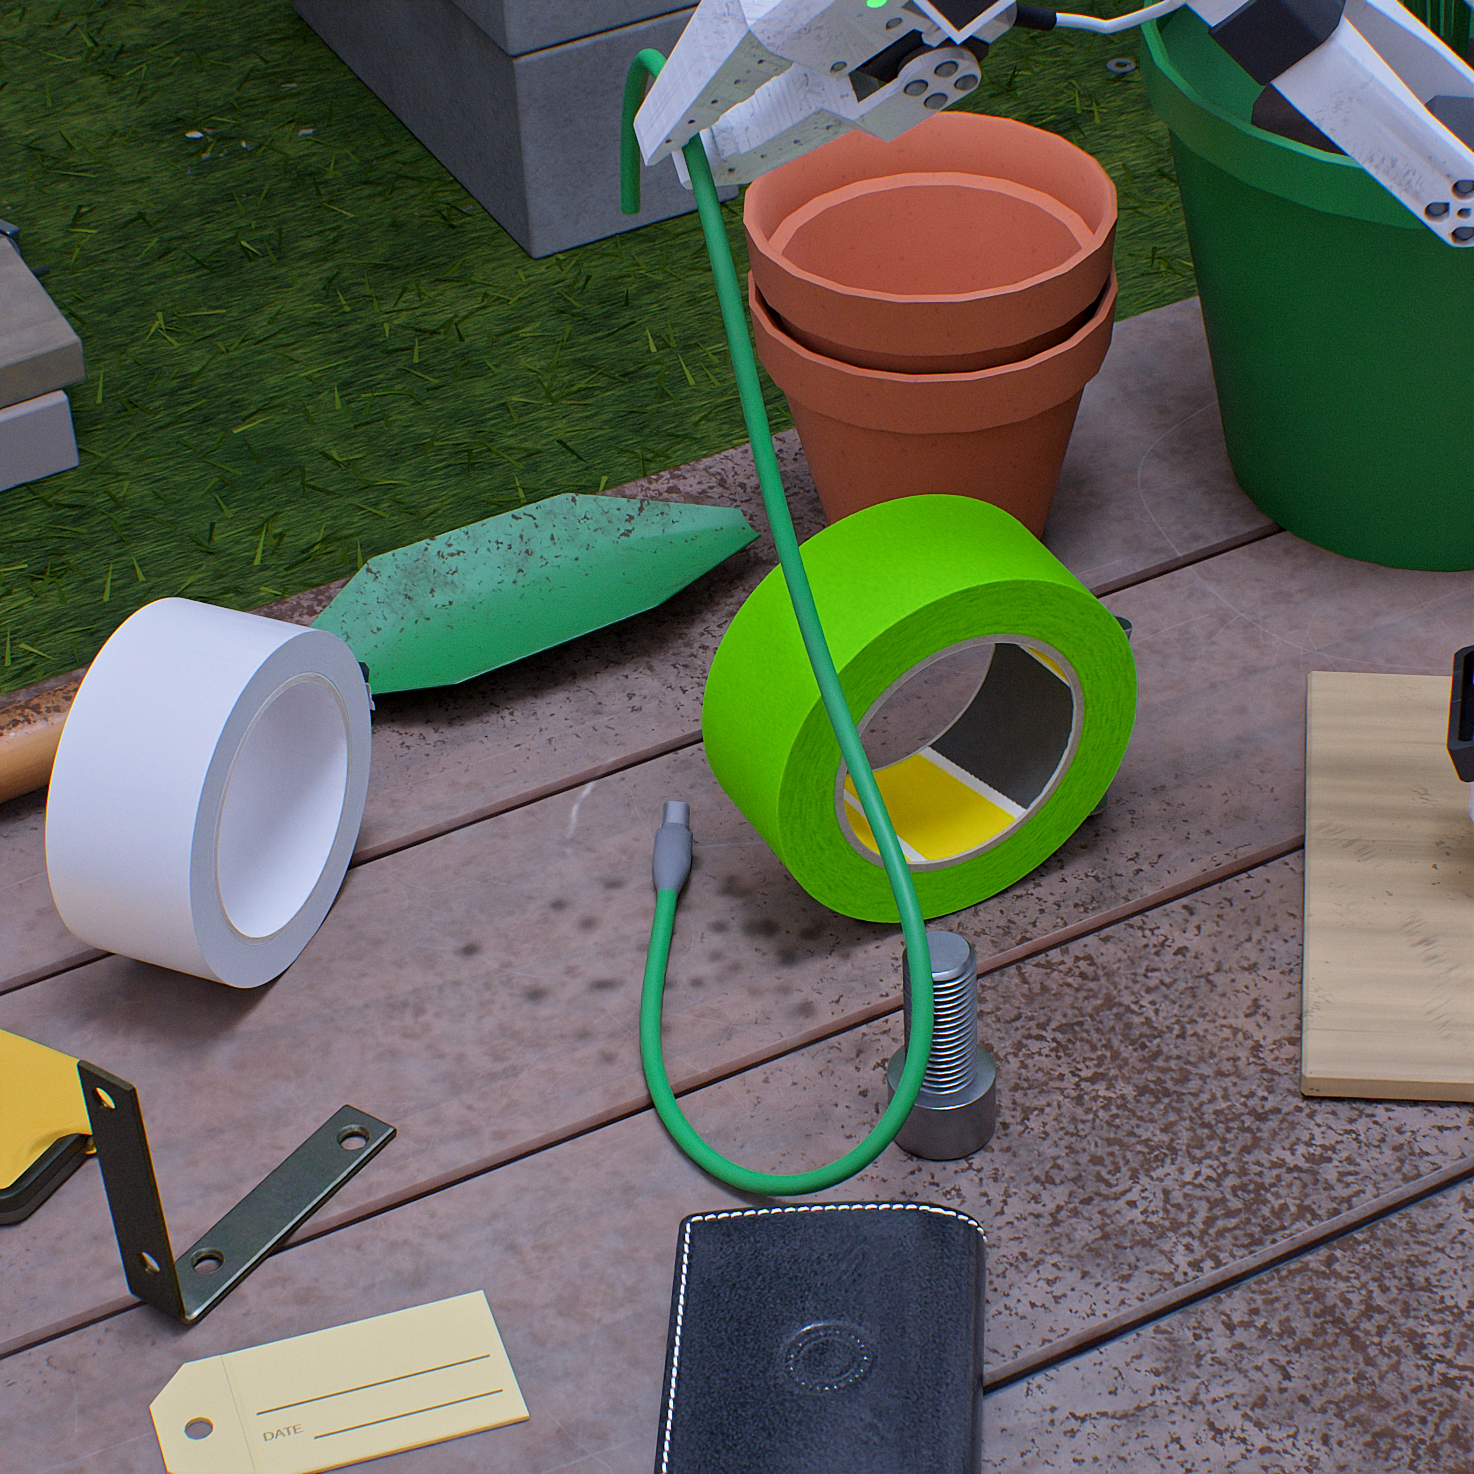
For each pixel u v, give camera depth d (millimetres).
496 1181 1049
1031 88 3247
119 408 2924
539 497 2800
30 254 3116
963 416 1183
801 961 1114
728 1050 1086
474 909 1139
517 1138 1062
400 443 2865
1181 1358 984
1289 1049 1074
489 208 3112
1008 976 1104
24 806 1187
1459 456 1206
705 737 1103
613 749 1195
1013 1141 1052
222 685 1057
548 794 1183
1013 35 3321
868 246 1257
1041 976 1104
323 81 3321
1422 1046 1056
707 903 1136
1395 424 1201
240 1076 1087
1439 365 1178
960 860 1114
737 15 959
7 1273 1029
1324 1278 1003
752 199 1205
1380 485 1224
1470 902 1102
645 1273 1019
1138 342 1363
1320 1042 1059
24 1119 1057
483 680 1226
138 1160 966
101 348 2994
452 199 3146
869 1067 1078
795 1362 961
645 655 1232
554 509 1263
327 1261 1028
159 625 1080
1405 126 938
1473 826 1128
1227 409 1267
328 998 1111
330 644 1100
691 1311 982
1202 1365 981
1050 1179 1038
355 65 3312
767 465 1017
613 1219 1036
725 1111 1067
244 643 1071
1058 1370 983
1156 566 1257
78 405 2931
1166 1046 1078
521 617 1240
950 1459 934
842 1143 1054
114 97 3322
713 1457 939
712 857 1152
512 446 2854
